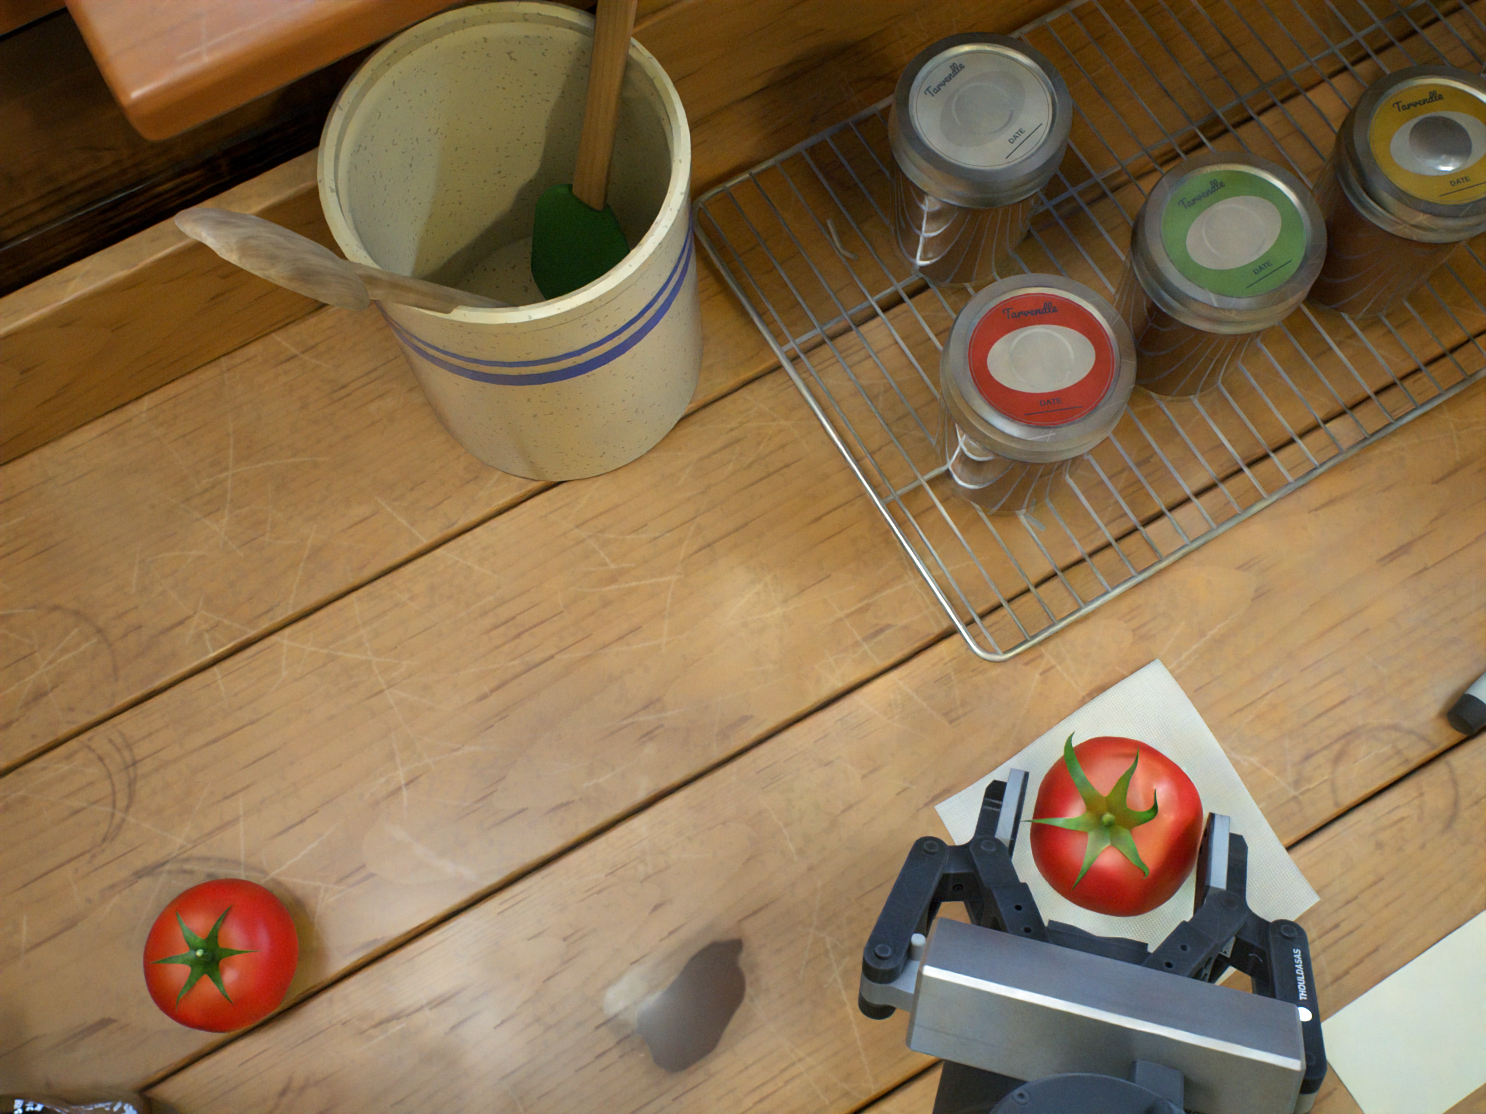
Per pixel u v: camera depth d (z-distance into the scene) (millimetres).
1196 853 527
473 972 617
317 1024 612
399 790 641
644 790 640
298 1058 608
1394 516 674
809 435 689
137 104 399
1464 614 660
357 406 696
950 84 612
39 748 650
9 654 661
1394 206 592
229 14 405
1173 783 521
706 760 643
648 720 649
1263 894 622
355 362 703
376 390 698
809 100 744
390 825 636
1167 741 642
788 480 683
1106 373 571
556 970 617
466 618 664
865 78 748
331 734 649
